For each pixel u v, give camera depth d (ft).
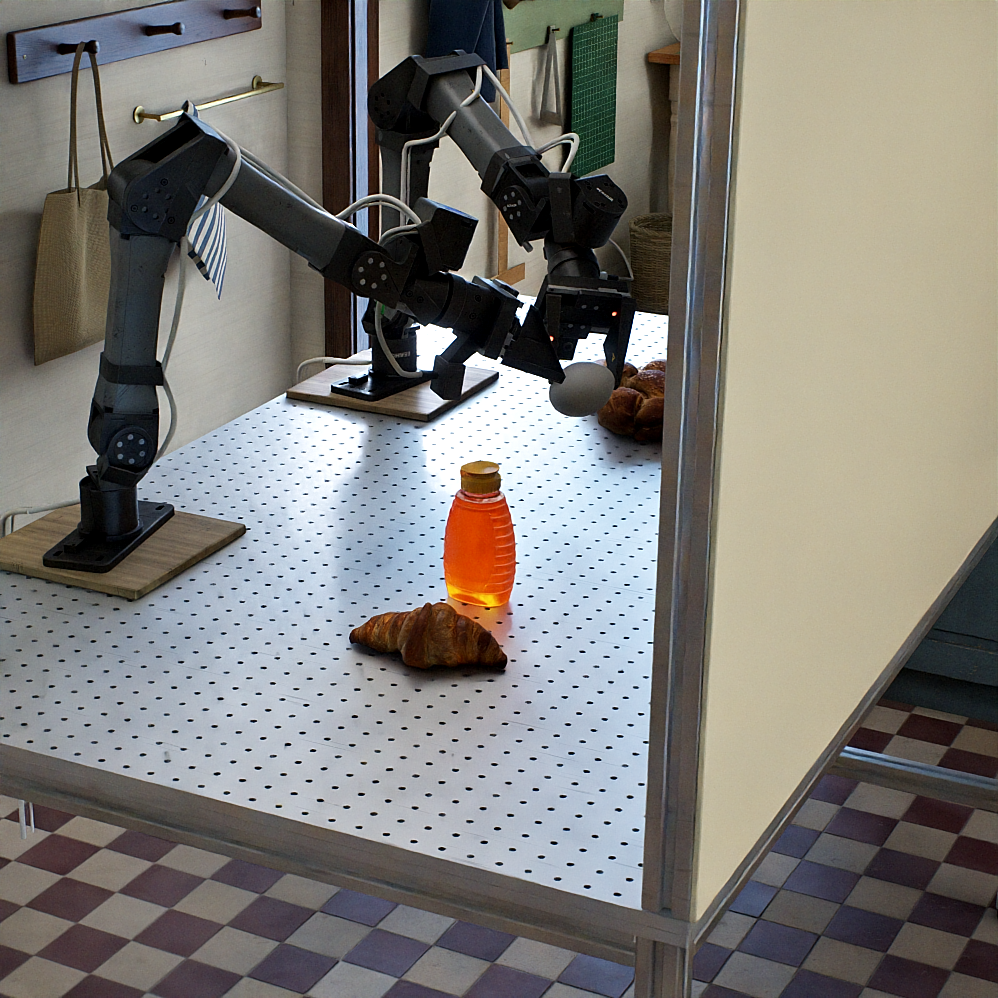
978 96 6.656
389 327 9.214
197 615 7.103
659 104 21.361
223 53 14.373
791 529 5.558
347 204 15.152
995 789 10.492
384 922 10.597
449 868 5.650
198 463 8.493
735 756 5.439
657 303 20.415
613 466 8.542
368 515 7.990
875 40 5.506
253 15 14.072
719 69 4.645
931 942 10.511
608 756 6.210
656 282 20.334
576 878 5.567
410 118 8.847
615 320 8.206
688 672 5.151
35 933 10.451
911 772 10.655
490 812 5.887
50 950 10.312
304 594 7.283
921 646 12.654
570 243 8.279
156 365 7.473
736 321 4.860
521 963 10.276
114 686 6.595
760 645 5.477
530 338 7.837
